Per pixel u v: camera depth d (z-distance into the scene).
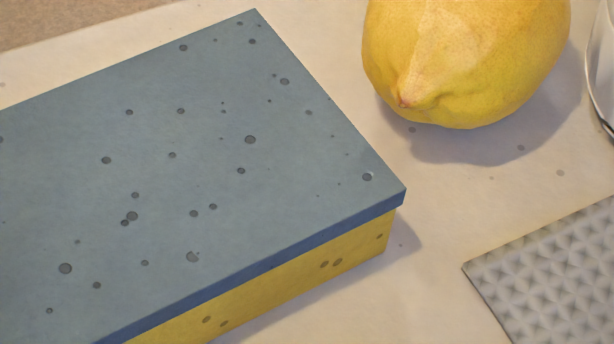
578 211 0.405
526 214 0.407
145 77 0.383
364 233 0.376
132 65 0.385
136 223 0.354
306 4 0.447
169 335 0.353
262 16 0.442
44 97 0.375
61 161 0.363
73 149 0.366
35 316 0.335
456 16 0.384
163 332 0.350
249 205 0.361
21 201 0.355
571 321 0.382
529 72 0.393
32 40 1.642
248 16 0.401
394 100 0.401
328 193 0.367
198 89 0.383
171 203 0.359
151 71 0.385
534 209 0.408
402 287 0.387
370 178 0.371
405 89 0.387
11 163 0.361
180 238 0.353
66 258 0.346
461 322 0.382
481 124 0.400
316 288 0.384
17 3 1.673
